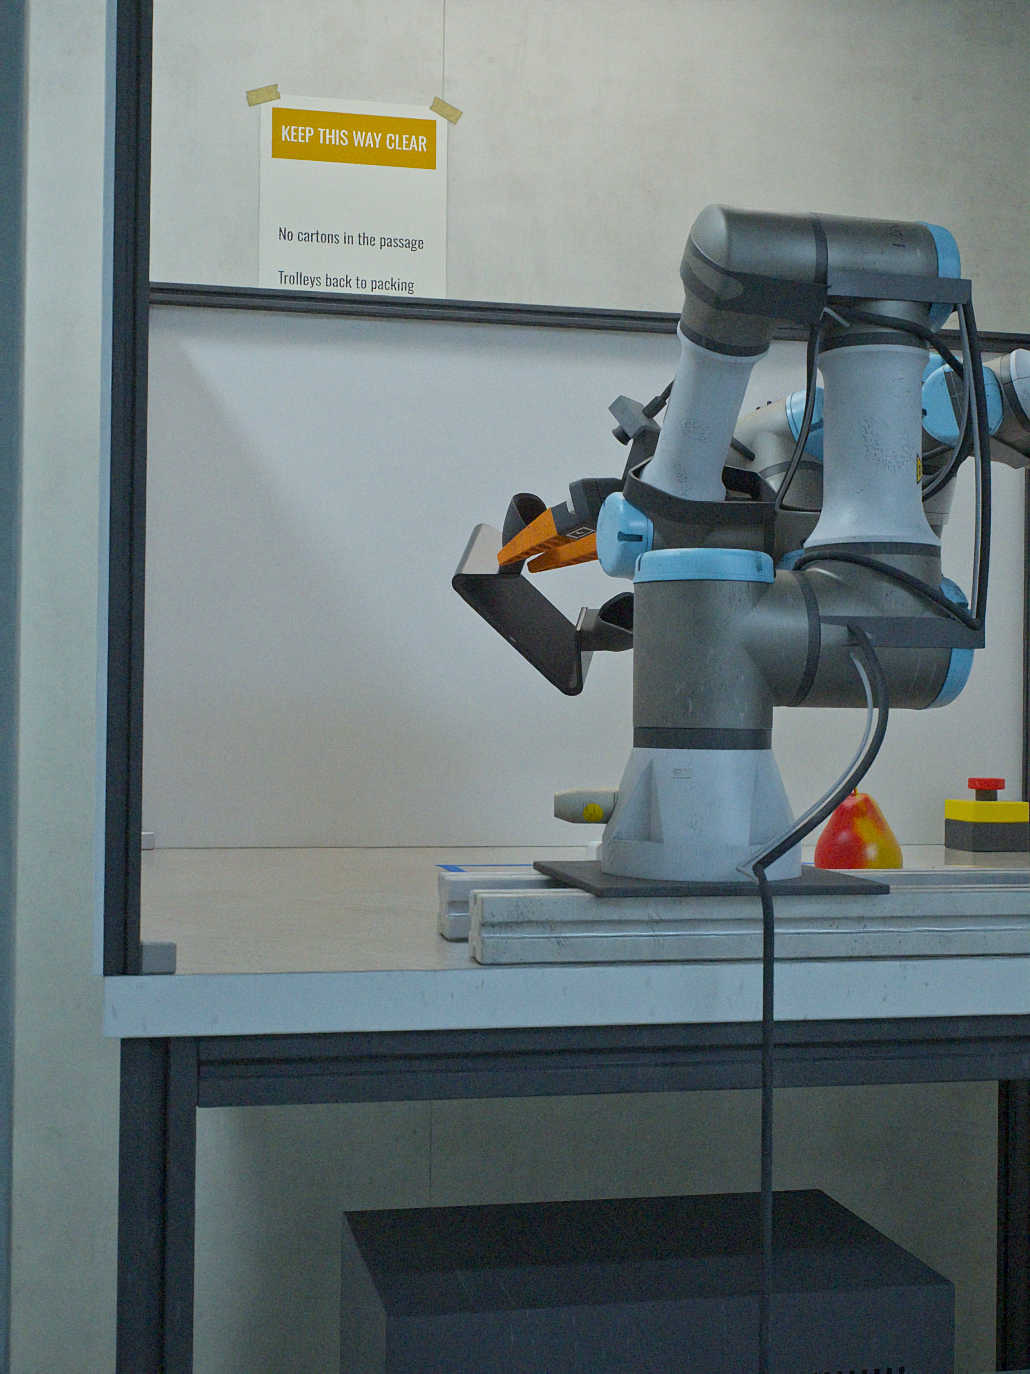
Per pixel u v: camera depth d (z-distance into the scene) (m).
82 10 1.935
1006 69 2.165
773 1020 1.007
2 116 0.675
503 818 1.936
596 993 1.043
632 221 2.063
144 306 0.992
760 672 1.119
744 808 1.097
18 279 0.676
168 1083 1.002
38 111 1.924
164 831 1.860
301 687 1.891
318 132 1.986
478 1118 2.015
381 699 1.909
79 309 1.931
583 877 1.102
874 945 1.092
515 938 1.046
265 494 1.885
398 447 1.915
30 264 1.921
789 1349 1.328
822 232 1.144
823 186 2.113
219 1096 1.007
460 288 2.020
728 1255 1.419
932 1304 1.352
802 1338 1.330
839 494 1.166
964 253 2.151
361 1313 1.395
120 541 0.988
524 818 1.940
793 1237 1.470
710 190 2.084
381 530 1.911
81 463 1.930
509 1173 2.022
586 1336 1.295
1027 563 2.059
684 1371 1.311
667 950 1.064
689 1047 1.074
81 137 1.933
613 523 1.267
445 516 1.925
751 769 1.109
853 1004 1.076
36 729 1.918
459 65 2.022
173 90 1.954
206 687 1.871
